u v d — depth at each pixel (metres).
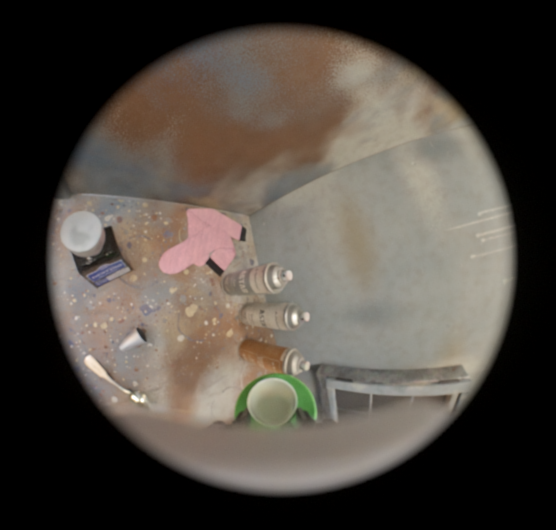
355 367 0.316
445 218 0.187
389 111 0.138
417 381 0.187
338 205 0.323
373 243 0.284
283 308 0.305
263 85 0.104
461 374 0.132
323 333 0.370
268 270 0.273
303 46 0.061
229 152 0.203
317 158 0.264
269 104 0.132
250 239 0.487
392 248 0.261
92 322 0.121
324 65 0.082
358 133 0.195
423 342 0.218
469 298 0.160
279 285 0.271
